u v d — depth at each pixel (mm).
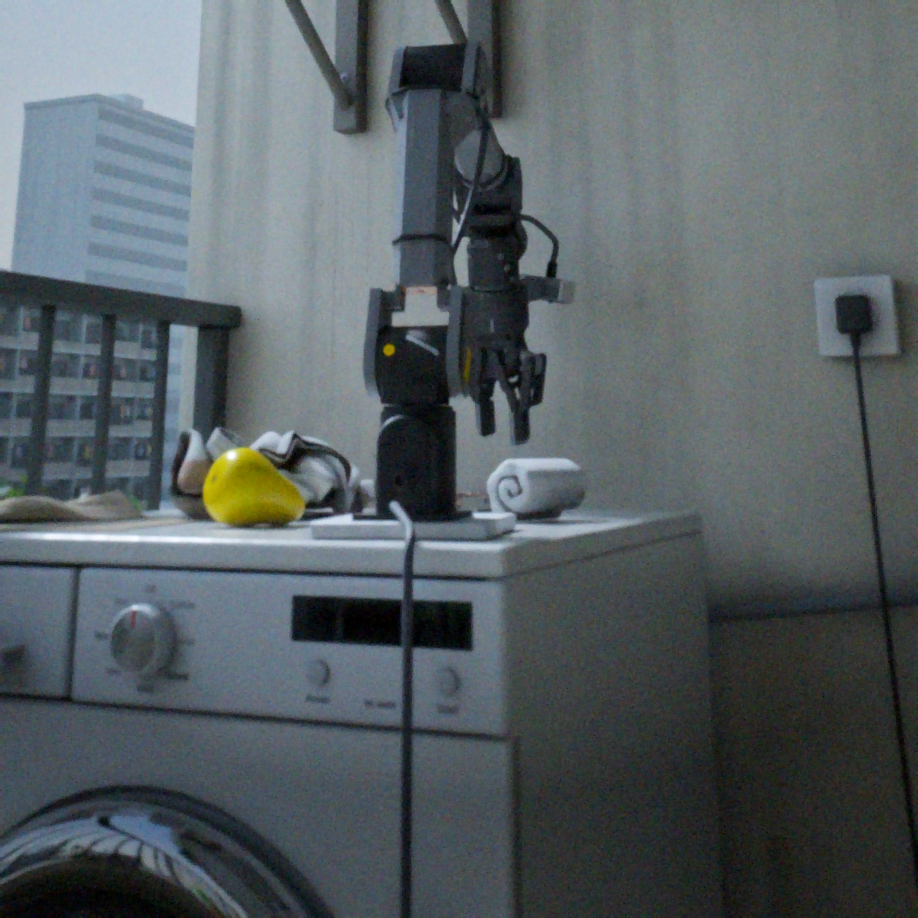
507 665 961
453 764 958
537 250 1709
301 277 1837
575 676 1074
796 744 1445
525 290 1539
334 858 974
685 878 1260
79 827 1016
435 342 1132
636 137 1695
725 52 1677
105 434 1603
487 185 1500
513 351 1517
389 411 1123
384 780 974
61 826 1024
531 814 966
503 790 939
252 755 1020
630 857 1136
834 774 1423
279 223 1873
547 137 1744
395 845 959
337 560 1031
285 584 1041
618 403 1617
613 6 1755
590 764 1080
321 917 975
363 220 1821
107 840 1000
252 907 948
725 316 1593
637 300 1641
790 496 1512
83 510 1350
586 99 1736
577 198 1706
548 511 1286
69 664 1103
